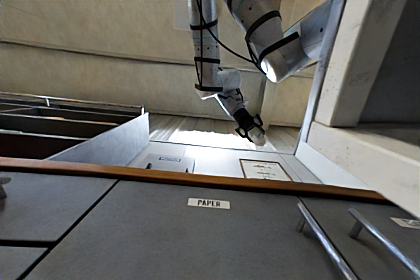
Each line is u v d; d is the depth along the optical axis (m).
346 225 0.299
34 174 0.351
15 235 0.229
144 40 3.081
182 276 0.196
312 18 0.349
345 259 0.240
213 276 0.199
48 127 1.301
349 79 0.145
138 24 2.987
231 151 1.983
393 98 0.180
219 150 1.976
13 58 3.205
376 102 0.181
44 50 3.197
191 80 3.277
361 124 0.181
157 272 0.198
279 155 2.009
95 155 1.026
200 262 0.213
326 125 0.167
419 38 0.159
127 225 0.253
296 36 0.436
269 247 0.242
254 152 2.022
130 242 0.229
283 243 0.250
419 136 0.164
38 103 1.761
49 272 0.192
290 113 3.462
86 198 0.298
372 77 0.145
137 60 3.231
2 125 1.301
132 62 3.231
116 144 1.247
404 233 0.299
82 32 3.059
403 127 0.169
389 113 0.186
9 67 3.237
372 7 0.127
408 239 0.288
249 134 2.756
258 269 0.212
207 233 0.254
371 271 0.229
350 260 0.239
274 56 0.454
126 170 0.376
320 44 0.336
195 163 1.618
